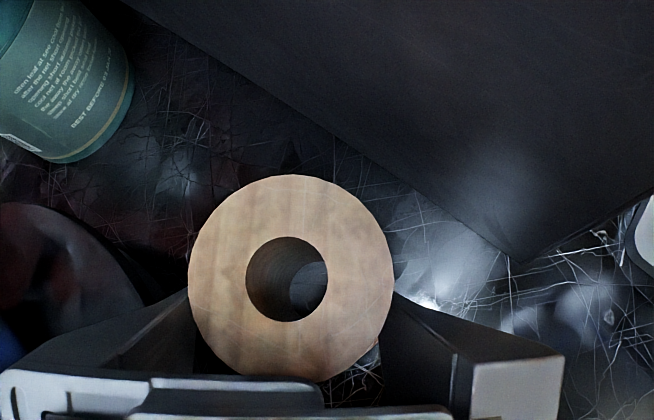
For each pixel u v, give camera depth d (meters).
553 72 0.074
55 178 0.231
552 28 0.065
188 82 0.230
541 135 0.095
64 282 0.168
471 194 0.159
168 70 0.233
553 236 0.139
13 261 0.173
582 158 0.091
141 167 0.224
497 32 0.076
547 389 0.091
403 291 0.196
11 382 0.076
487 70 0.089
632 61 0.058
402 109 0.136
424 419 0.070
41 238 0.173
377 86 0.133
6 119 0.175
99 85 0.205
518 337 0.105
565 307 0.185
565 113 0.082
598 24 0.057
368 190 0.207
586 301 0.184
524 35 0.071
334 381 0.193
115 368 0.091
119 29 0.244
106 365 0.086
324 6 0.109
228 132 0.221
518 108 0.093
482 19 0.076
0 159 0.240
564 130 0.087
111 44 0.213
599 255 0.187
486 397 0.090
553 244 0.145
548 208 0.124
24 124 0.184
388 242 0.201
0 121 0.175
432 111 0.123
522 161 0.112
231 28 0.170
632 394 0.173
